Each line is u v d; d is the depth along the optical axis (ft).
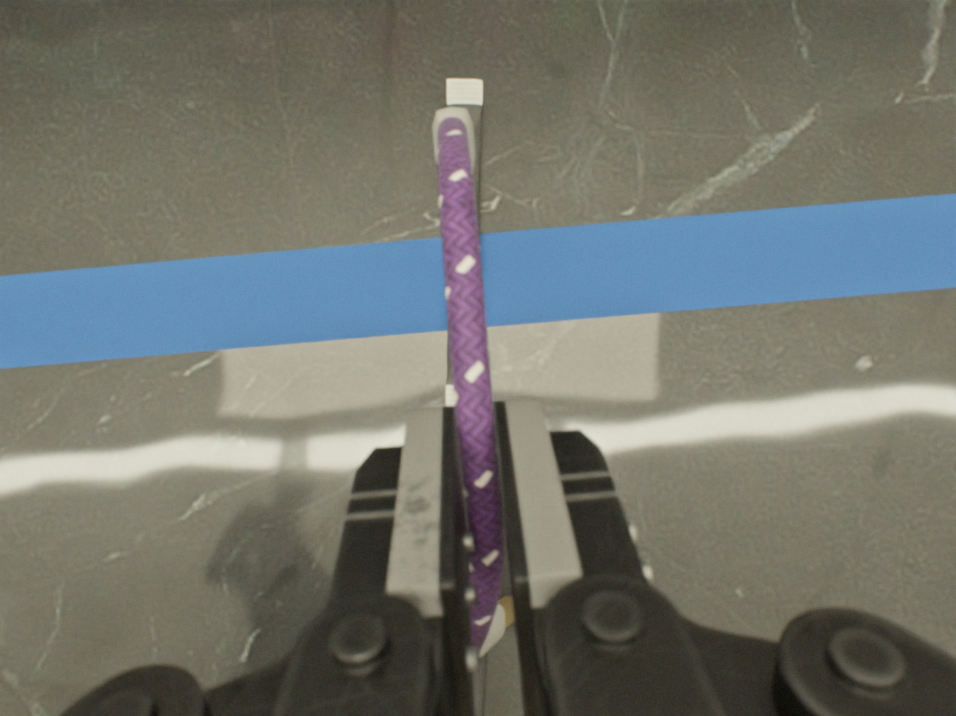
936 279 0.726
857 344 0.722
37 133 0.760
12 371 0.736
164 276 0.742
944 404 0.714
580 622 0.189
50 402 0.732
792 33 0.755
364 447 0.721
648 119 0.749
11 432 0.729
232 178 0.751
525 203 0.743
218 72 0.763
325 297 0.736
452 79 0.739
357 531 0.257
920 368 0.718
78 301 0.741
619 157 0.746
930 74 0.748
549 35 0.760
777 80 0.751
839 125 0.744
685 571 0.703
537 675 0.221
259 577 0.710
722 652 0.195
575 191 0.743
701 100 0.750
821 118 0.746
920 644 0.173
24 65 0.768
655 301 0.729
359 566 0.240
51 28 0.772
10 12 0.775
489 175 0.746
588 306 0.730
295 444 0.723
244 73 0.763
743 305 0.728
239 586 0.710
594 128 0.749
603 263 0.734
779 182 0.740
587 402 0.721
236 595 0.709
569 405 0.721
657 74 0.754
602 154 0.746
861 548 0.702
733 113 0.748
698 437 0.716
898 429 0.713
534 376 0.725
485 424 0.293
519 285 0.734
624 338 0.727
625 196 0.741
